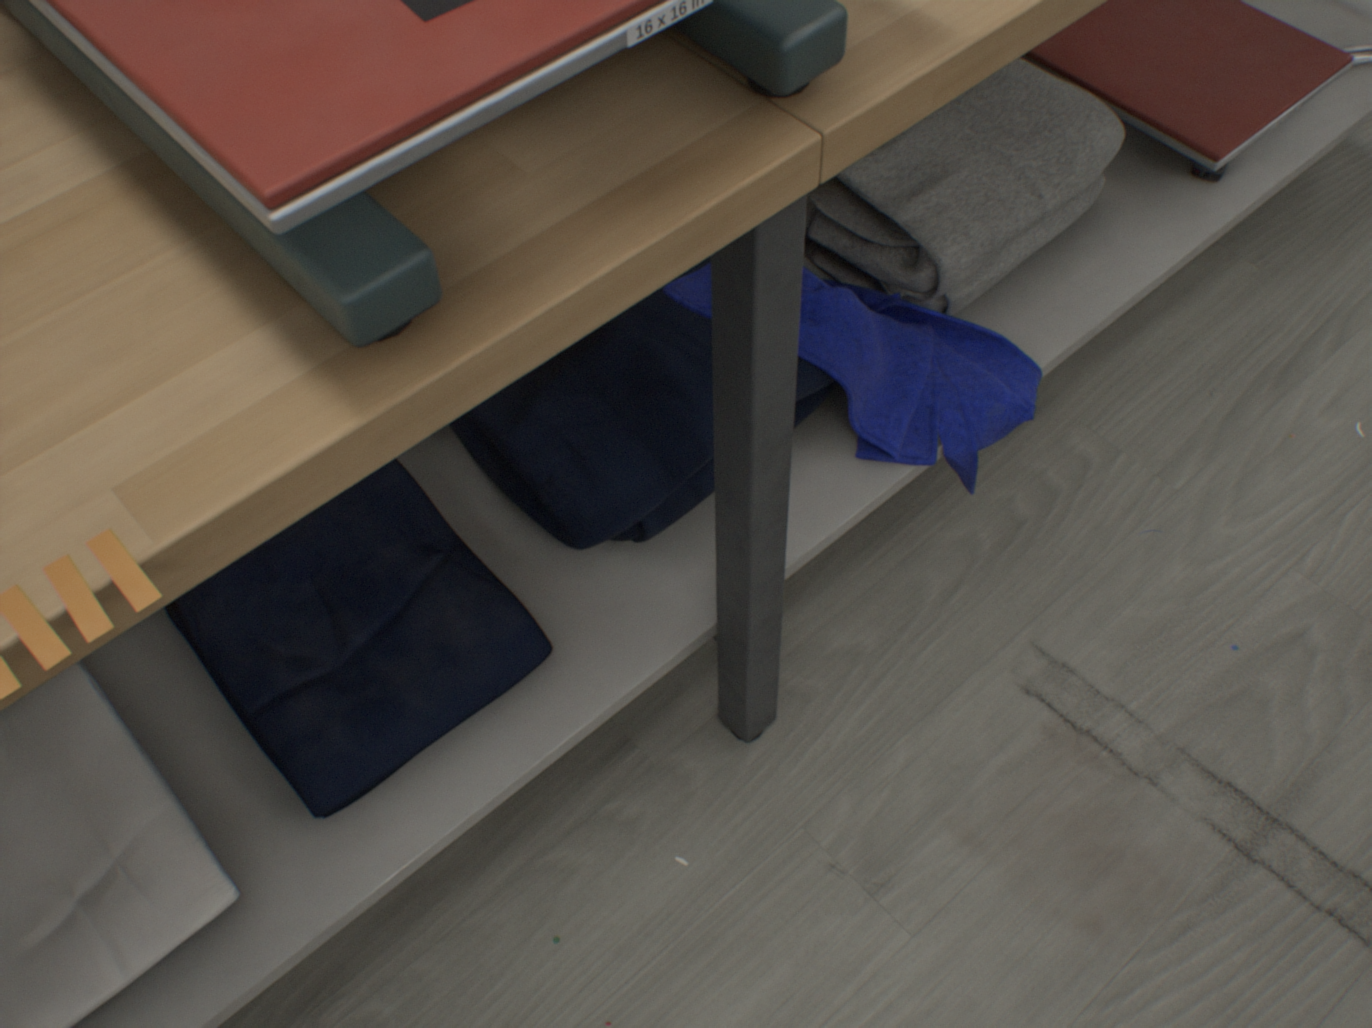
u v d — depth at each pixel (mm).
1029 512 1588
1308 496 1591
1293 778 1380
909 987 1266
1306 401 1678
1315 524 1567
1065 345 1475
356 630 1227
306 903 1124
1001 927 1298
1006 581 1532
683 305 1339
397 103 538
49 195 753
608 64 810
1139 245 1565
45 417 655
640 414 1275
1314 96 1718
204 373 669
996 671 1464
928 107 825
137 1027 1068
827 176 795
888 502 1603
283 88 546
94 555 605
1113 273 1539
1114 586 1524
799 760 1407
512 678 1217
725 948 1293
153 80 551
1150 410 1676
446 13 573
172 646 1277
